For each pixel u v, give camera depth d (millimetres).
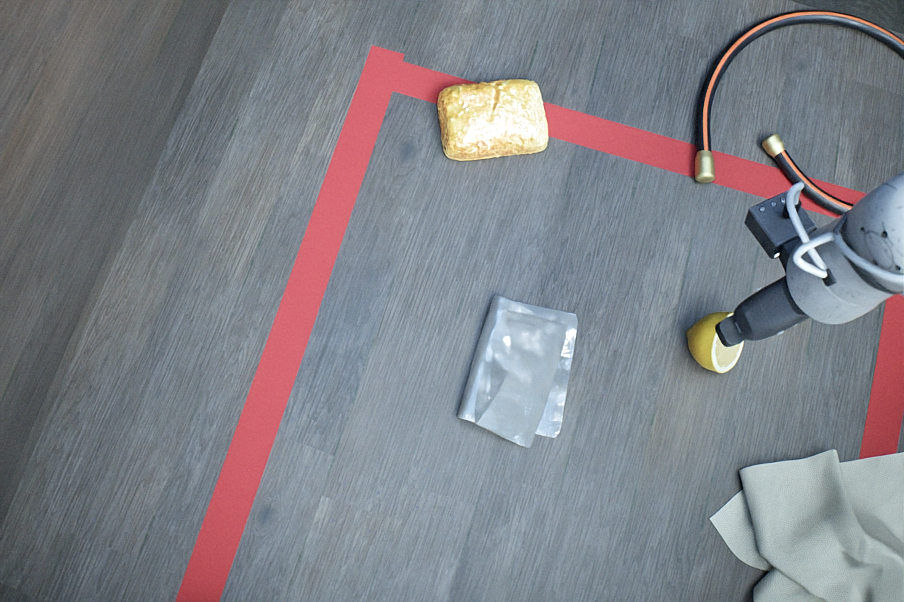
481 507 1016
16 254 882
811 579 961
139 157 1127
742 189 1179
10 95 797
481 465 1036
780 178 1185
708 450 1041
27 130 843
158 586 975
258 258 1140
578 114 1223
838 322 808
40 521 1002
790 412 1058
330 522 1008
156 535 999
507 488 1025
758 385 1072
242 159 1195
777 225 868
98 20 923
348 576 983
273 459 1038
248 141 1205
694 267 1136
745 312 869
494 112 1178
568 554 993
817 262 767
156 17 1063
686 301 1117
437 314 1111
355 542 999
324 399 1068
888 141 1207
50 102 872
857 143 1206
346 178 1185
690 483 1025
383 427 1054
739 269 1134
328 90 1237
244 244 1147
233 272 1132
